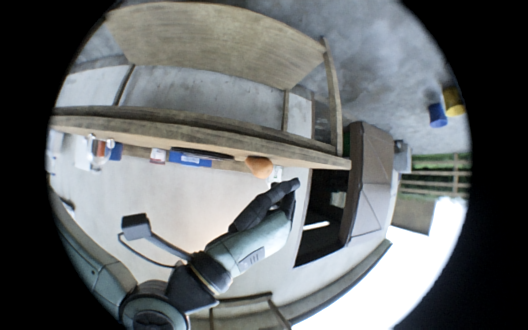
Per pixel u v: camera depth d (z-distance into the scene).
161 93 0.707
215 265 0.103
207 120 0.302
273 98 1.015
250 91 0.946
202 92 0.818
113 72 0.503
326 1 0.275
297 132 1.086
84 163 0.392
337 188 4.444
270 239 0.140
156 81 0.684
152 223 0.666
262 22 0.393
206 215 0.814
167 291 0.060
